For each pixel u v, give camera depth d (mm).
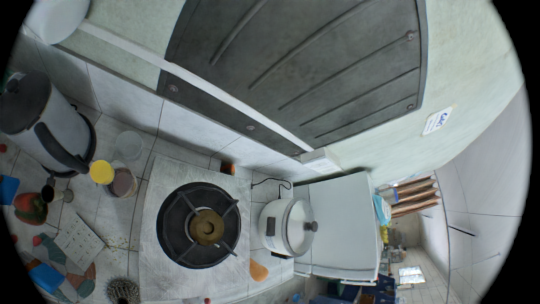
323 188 680
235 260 298
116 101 207
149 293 127
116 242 171
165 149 359
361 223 464
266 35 137
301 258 587
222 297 274
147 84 196
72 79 116
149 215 211
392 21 87
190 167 321
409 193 1091
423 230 2339
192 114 265
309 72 182
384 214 423
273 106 252
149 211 214
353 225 486
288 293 1204
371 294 1150
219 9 106
